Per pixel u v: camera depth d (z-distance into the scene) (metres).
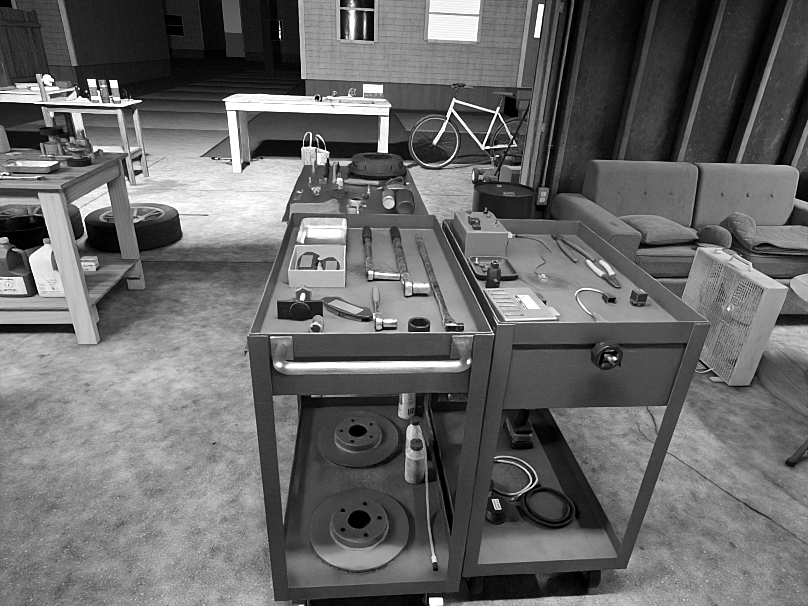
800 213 3.346
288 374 0.914
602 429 2.165
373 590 1.311
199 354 2.548
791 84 3.357
